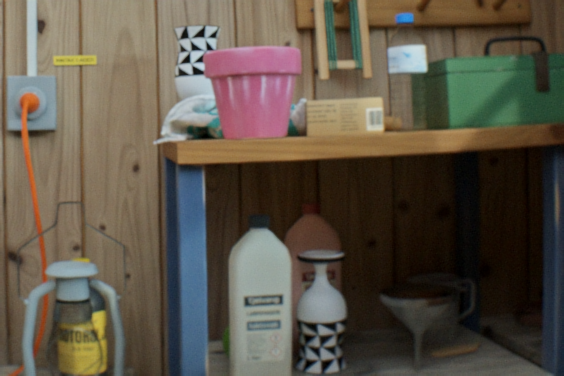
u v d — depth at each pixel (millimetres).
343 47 1448
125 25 1450
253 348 1068
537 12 1465
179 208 1012
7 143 1417
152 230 1397
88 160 1414
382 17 1439
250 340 1070
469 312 1259
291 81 1082
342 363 1131
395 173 1418
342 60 1445
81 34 1449
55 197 1404
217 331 1371
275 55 1055
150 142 1420
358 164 1417
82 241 1396
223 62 1070
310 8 1440
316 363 1123
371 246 1396
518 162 1423
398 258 1395
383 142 1007
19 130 1395
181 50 1306
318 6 1424
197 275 999
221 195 1407
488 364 1072
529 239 1403
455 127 1089
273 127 1065
